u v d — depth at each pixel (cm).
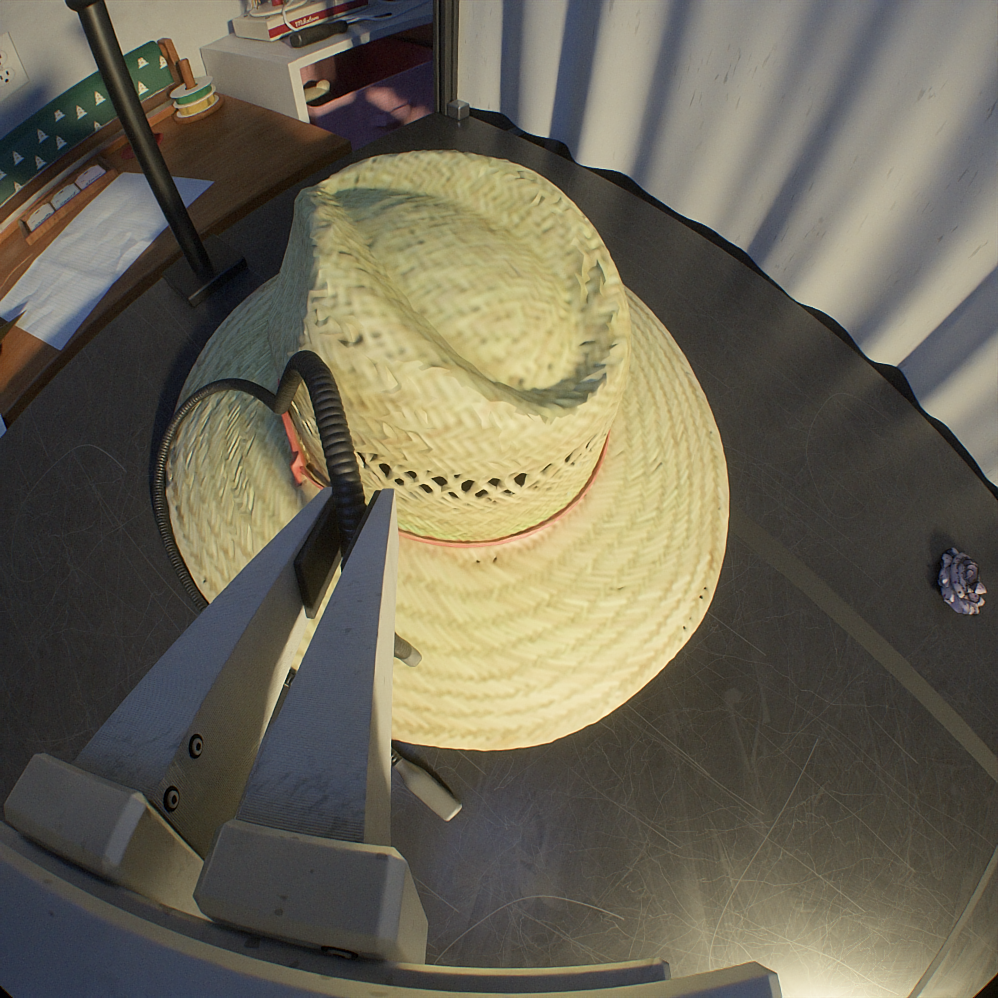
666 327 37.1
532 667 25.7
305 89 74.9
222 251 36.9
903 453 34.5
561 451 19.2
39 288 43.1
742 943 20.6
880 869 21.9
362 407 17.3
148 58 48.4
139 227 46.5
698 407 33.6
